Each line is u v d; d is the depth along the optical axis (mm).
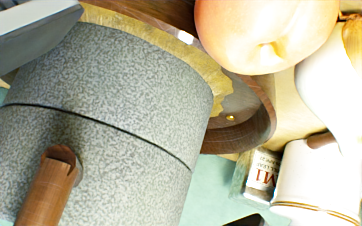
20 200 273
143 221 299
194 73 348
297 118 444
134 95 309
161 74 324
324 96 243
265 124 377
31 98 309
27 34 90
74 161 238
